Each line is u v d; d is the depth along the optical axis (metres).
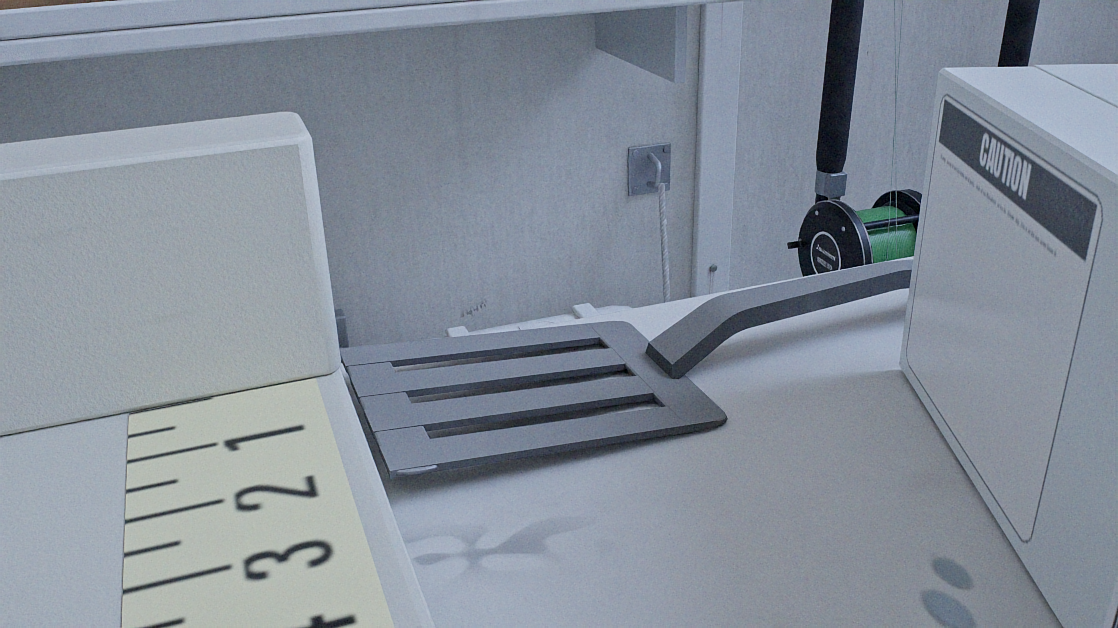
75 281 0.247
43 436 0.256
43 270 0.243
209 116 0.999
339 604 0.197
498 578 0.230
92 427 0.260
